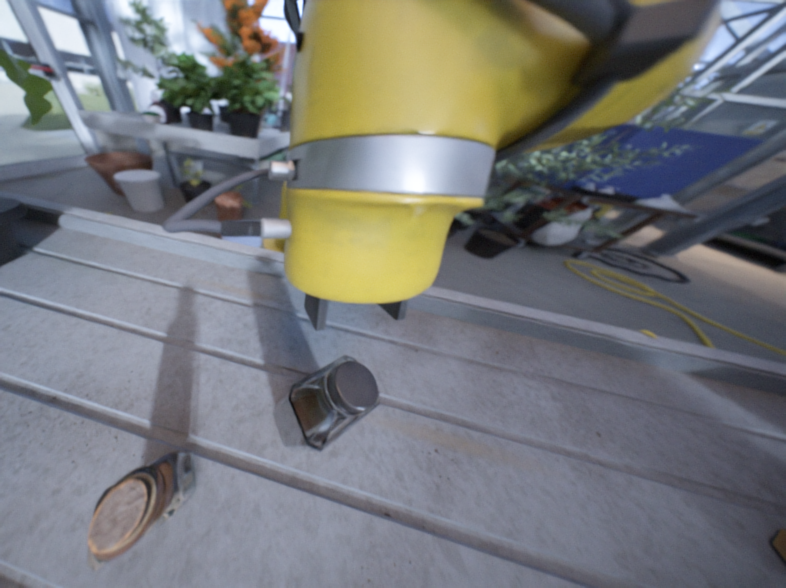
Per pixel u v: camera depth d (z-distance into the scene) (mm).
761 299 1581
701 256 2182
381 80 53
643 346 240
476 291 1242
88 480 131
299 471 146
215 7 2900
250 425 163
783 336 1242
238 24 1171
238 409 170
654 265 1854
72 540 113
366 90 54
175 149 3251
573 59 52
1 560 106
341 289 75
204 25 2761
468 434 175
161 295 254
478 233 1551
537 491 151
